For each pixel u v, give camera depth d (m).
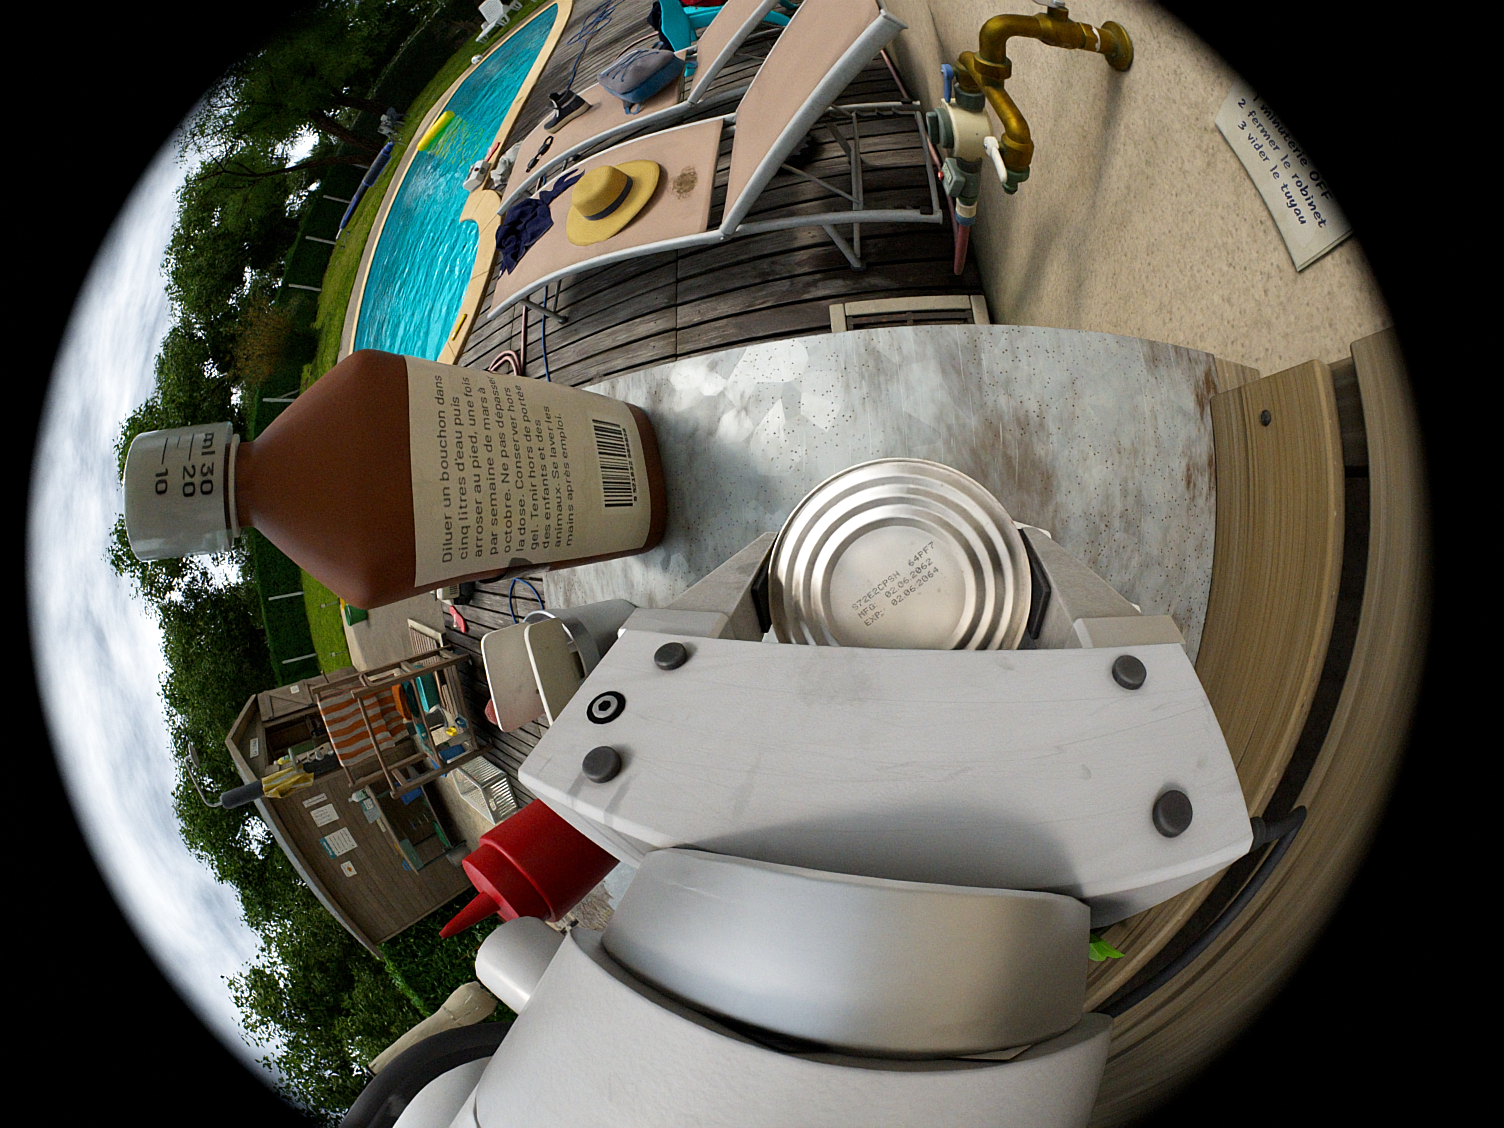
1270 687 0.052
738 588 0.108
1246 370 0.073
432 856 3.090
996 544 0.090
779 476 0.215
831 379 0.195
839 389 0.194
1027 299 0.503
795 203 0.932
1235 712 0.072
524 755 1.964
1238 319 0.075
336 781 2.285
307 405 0.073
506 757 2.087
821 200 0.888
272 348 4.344
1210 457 0.101
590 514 0.185
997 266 0.616
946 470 0.093
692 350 1.157
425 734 1.733
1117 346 0.121
